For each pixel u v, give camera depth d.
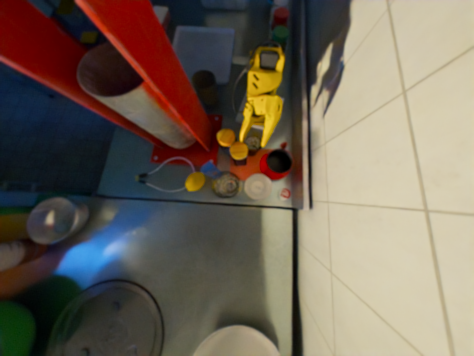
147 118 0.242
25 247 0.340
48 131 1.421
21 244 0.338
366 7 0.208
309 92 0.398
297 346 0.360
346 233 0.217
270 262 0.384
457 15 0.112
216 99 0.452
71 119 1.450
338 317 0.221
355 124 0.214
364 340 0.174
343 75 0.251
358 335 0.183
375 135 0.178
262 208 0.413
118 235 0.395
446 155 0.113
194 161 0.426
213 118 0.456
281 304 0.364
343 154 0.236
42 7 1.506
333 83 0.281
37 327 0.350
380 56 0.179
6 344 0.283
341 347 0.210
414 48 0.141
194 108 0.297
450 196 0.109
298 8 0.485
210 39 0.539
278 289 0.371
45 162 1.355
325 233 0.272
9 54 0.152
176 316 0.357
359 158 0.202
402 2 0.156
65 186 1.310
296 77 0.452
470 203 0.099
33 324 0.328
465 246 0.100
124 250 0.387
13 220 0.400
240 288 0.371
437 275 0.113
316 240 0.304
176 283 0.372
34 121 1.442
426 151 0.126
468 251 0.099
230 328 0.340
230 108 0.480
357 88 0.215
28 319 0.324
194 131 0.306
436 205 0.117
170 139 0.330
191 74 0.505
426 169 0.125
